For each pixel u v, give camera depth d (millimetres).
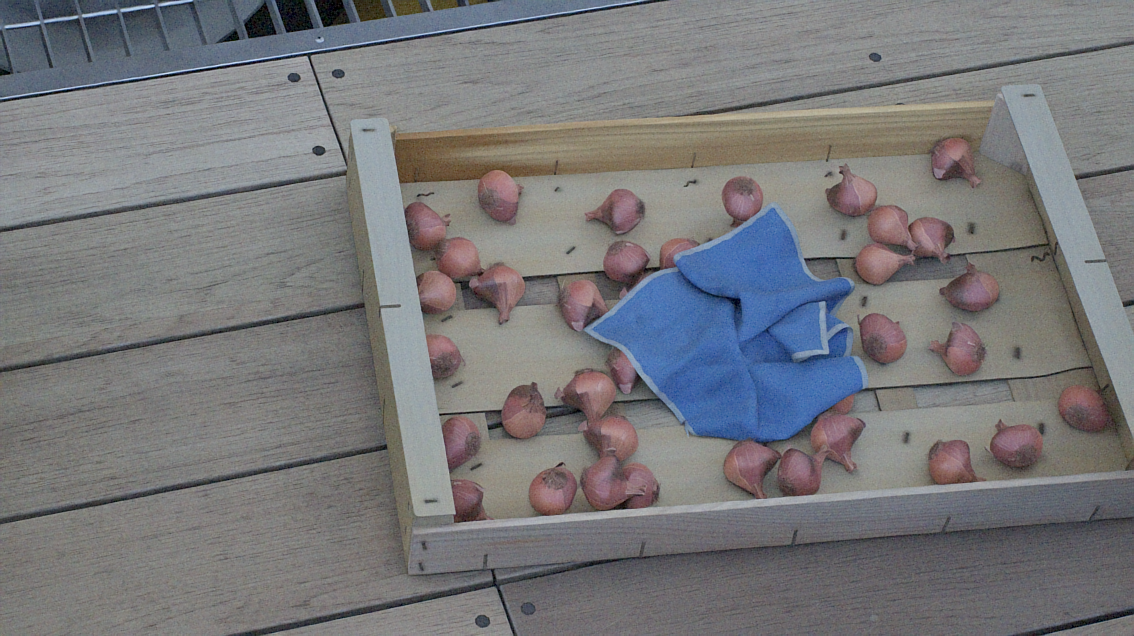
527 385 2221
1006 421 2280
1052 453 2264
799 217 2398
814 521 2163
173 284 2291
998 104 2417
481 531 2099
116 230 2321
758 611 2146
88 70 2431
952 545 2204
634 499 2157
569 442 2221
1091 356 2330
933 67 2539
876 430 2260
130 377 2226
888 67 2534
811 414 2228
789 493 2192
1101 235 2429
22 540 2118
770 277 2316
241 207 2350
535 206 2375
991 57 2555
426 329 2279
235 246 2323
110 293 2278
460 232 2349
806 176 2429
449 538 2099
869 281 2346
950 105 2420
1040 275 2384
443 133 2342
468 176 2384
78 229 2317
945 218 2415
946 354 2288
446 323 2285
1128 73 2560
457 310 2295
